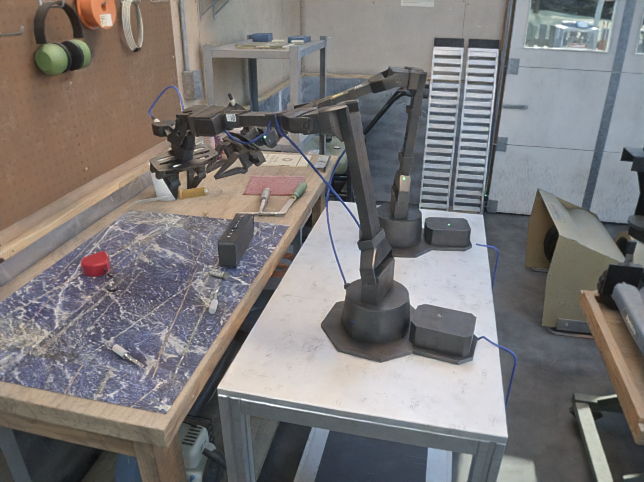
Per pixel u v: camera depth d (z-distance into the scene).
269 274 1.282
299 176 1.862
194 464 1.312
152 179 1.627
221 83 2.373
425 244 1.354
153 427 0.793
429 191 3.593
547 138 3.507
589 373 2.210
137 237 1.403
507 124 3.526
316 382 0.888
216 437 1.662
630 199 3.556
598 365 2.257
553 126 3.465
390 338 0.975
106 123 1.515
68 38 1.312
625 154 2.427
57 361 0.928
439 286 1.179
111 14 1.385
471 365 0.929
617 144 3.421
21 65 1.167
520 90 3.414
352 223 1.495
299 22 3.573
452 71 3.457
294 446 1.856
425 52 3.518
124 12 1.486
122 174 1.666
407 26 3.471
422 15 3.421
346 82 3.691
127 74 1.593
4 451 1.213
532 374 2.209
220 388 0.874
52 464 1.396
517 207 3.759
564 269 2.338
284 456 1.815
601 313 1.672
